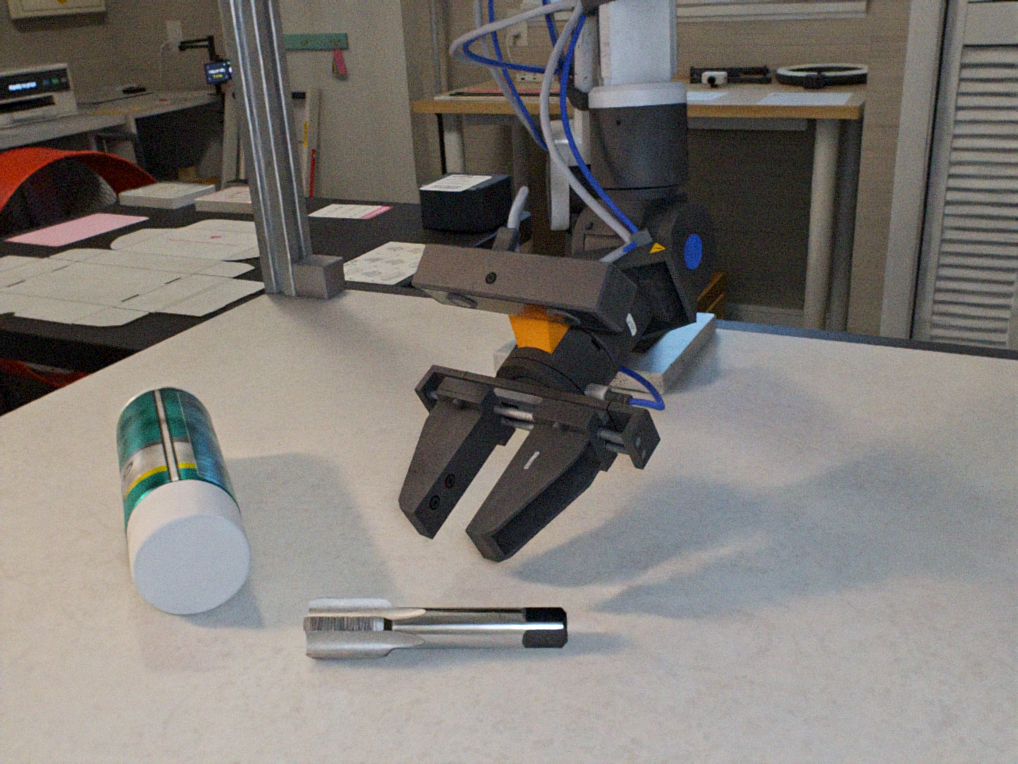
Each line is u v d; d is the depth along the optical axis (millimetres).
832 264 3065
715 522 593
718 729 436
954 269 2249
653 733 436
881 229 2251
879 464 648
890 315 2298
